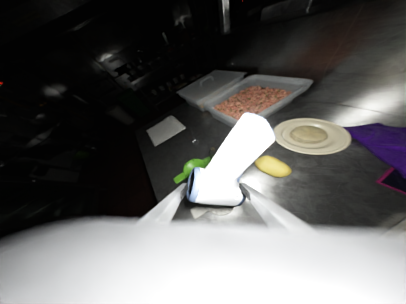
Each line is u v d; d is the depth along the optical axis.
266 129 0.069
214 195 0.120
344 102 0.348
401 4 0.199
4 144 1.453
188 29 3.533
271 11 0.432
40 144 1.382
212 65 2.307
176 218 0.312
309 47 0.323
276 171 0.265
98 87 3.183
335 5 0.263
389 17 0.214
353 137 0.288
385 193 0.214
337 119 0.332
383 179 0.225
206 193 0.116
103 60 3.179
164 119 0.673
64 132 1.645
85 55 3.062
